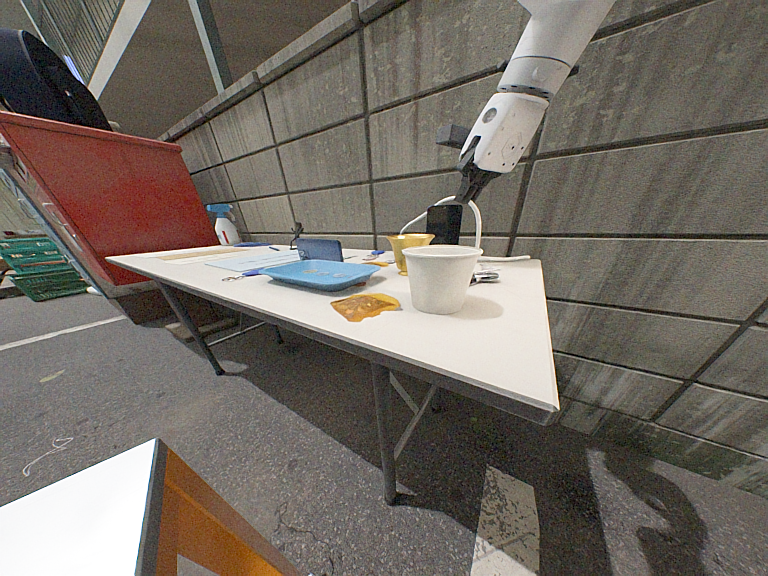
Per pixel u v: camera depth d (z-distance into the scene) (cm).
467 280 19.7
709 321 41.5
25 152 68.1
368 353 16.8
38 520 10.1
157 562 9.7
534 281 30.6
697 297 40.8
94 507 10.5
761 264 35.4
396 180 60.7
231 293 30.1
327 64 56.2
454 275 18.6
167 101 308.6
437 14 41.8
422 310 21.8
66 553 9.0
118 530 9.7
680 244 38.9
